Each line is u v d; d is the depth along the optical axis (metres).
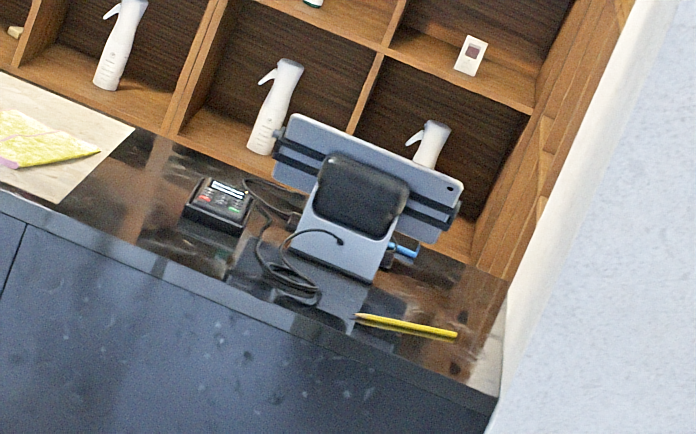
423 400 2.486
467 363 2.551
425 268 2.877
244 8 4.382
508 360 2.574
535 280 2.646
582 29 3.956
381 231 2.685
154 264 2.478
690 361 2.407
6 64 4.117
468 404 2.479
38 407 2.543
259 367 2.498
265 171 4.120
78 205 2.534
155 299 2.491
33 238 2.489
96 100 4.123
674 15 2.311
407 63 4.030
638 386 2.422
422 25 4.349
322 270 2.678
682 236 2.371
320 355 2.486
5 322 2.520
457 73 4.060
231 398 2.512
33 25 4.100
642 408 2.428
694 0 2.302
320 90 4.408
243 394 2.509
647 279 2.388
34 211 2.478
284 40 4.389
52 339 2.518
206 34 4.057
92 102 4.118
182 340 2.500
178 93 4.094
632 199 2.367
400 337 2.544
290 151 2.758
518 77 4.293
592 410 2.435
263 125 4.213
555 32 4.322
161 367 2.512
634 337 2.407
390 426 2.499
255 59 4.407
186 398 2.519
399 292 2.721
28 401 2.542
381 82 4.389
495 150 4.399
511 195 4.052
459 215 4.405
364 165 2.694
